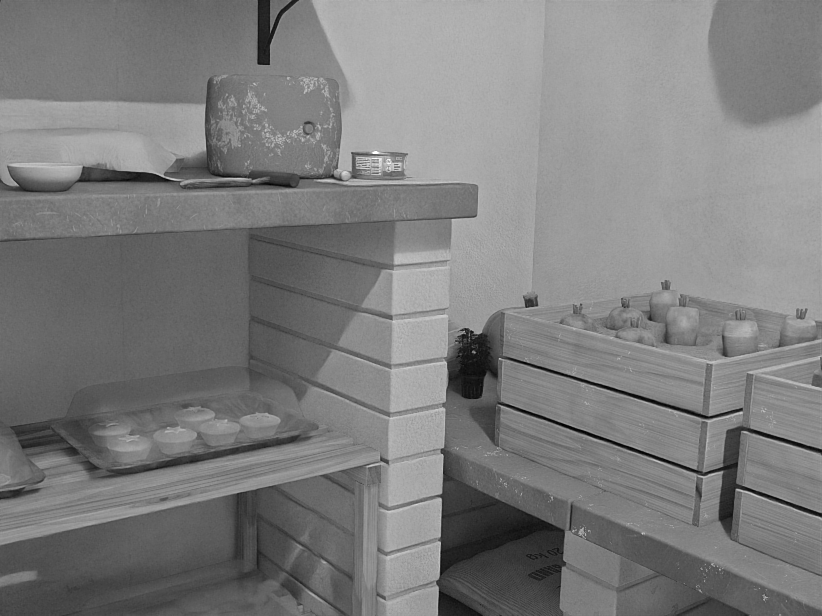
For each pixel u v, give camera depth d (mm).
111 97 1652
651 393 1385
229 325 1853
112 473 1453
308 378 1720
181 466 1463
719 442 1337
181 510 1855
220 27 1747
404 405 1550
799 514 1219
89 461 1472
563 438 1529
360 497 1561
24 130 1339
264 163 1471
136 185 1300
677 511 1367
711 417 1332
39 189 1157
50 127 1600
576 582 1504
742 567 1224
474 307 2212
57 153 1278
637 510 1398
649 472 1401
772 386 1234
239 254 1842
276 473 1448
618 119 2061
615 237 2096
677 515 1368
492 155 2172
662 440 1377
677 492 1365
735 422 1352
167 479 1426
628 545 1349
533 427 1580
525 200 2252
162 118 1711
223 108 1474
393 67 1979
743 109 1826
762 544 1265
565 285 2223
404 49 1988
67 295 1661
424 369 1563
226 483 1402
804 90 1727
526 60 2186
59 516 1270
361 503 1560
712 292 1916
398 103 2001
